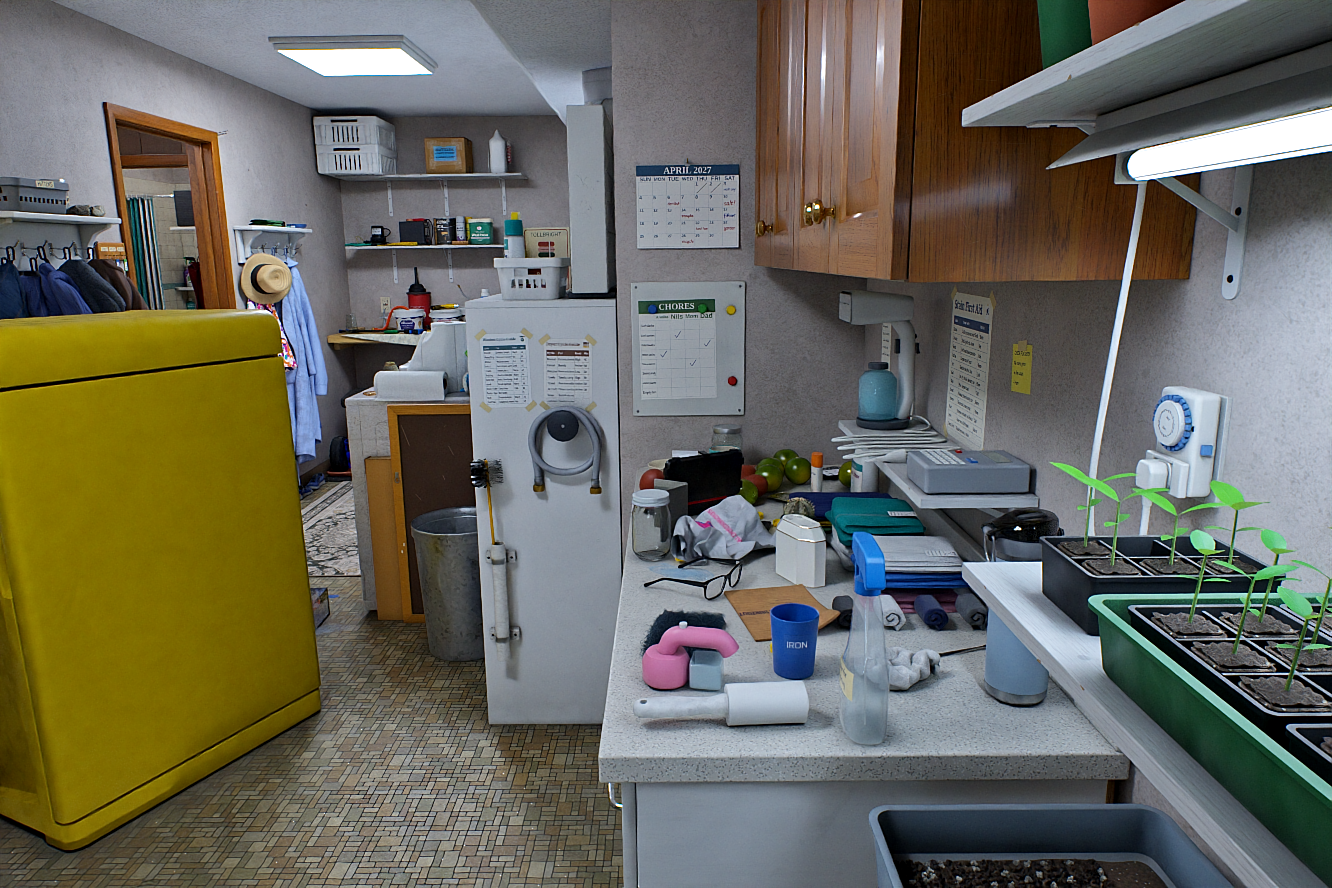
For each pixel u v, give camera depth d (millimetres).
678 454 2071
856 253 1121
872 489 2102
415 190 6408
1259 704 487
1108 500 1128
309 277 5836
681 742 1098
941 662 1303
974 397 1613
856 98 1116
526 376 2575
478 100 5669
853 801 1092
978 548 1559
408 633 3502
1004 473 1342
